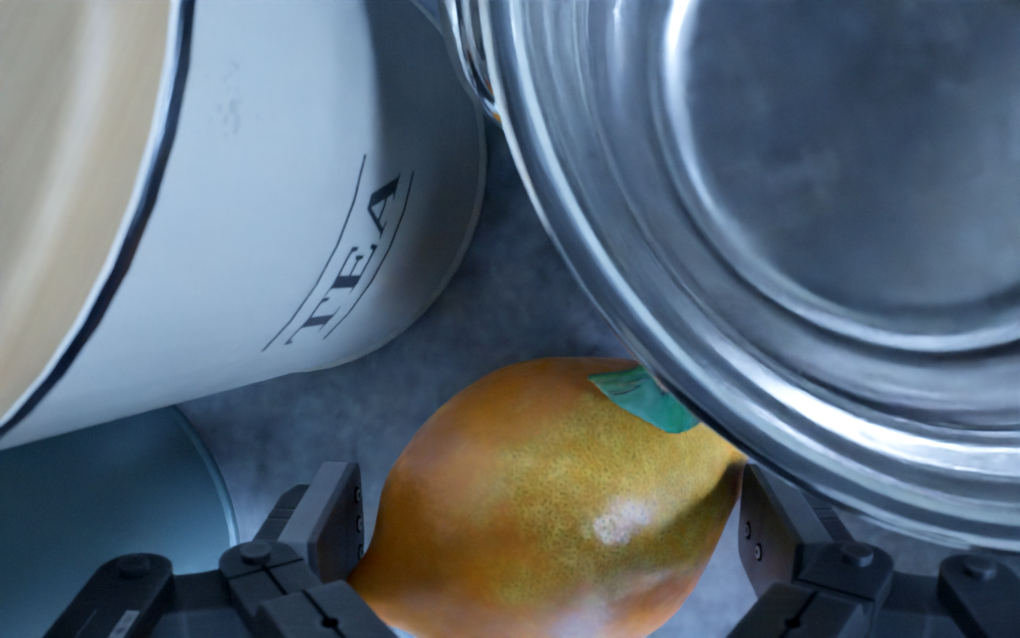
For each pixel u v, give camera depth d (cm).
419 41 16.7
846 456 10.6
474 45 14.0
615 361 17.4
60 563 15.8
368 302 16.5
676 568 15.1
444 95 17.6
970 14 17.7
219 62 8.7
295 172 11.0
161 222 8.5
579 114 13.1
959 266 17.9
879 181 18.2
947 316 17.9
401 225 15.8
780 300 18.4
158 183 8.0
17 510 15.4
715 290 17.7
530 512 14.5
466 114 19.3
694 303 13.0
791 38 18.5
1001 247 17.7
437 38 19.1
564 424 15.3
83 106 6.8
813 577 12.1
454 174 18.2
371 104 13.2
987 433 12.7
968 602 11.2
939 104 17.9
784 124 18.6
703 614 20.1
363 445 21.8
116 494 18.3
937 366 17.2
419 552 15.0
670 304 11.8
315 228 12.2
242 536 22.5
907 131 18.1
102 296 8.0
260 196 10.3
